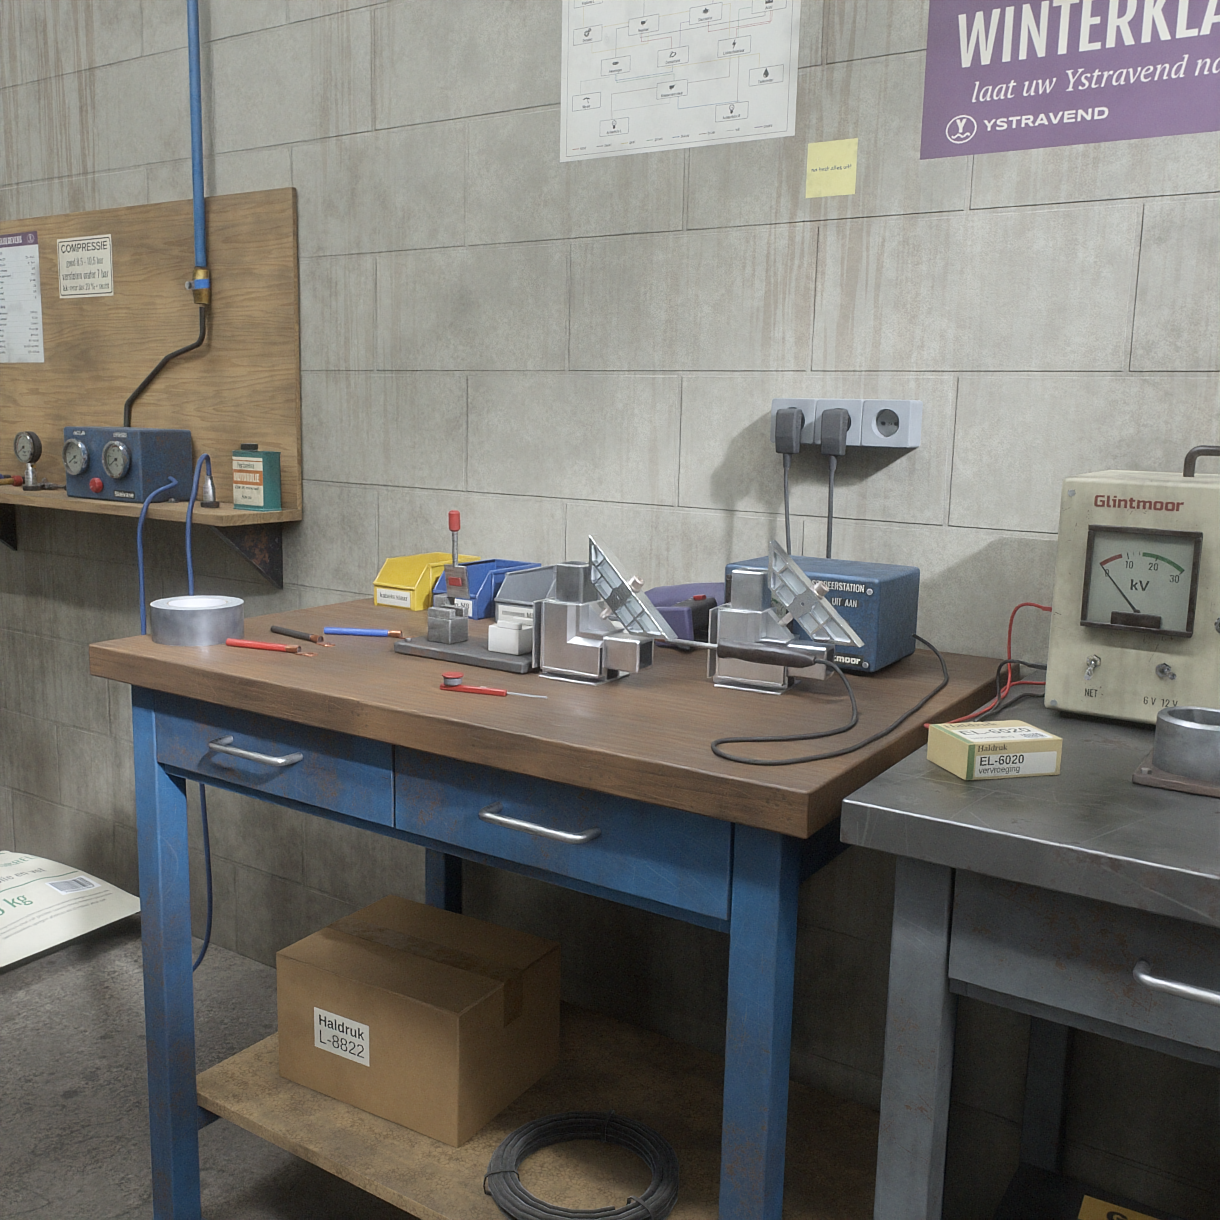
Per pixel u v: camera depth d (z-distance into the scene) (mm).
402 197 2159
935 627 1714
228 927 2698
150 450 2432
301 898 2548
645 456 1945
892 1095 1083
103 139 2601
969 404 1649
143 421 2619
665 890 1192
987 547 1660
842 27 1682
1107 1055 1655
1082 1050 1673
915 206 1657
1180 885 893
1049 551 1615
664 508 1938
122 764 2845
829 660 1436
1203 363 1486
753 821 1087
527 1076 1781
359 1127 1684
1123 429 1546
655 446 1933
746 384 1831
